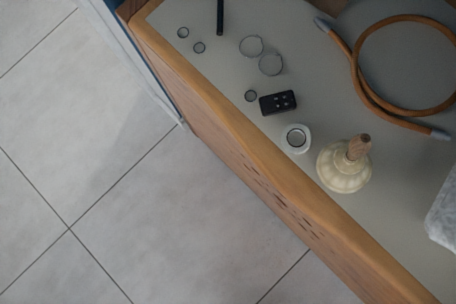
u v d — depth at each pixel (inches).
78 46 65.27
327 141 27.45
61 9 66.86
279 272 55.85
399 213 26.14
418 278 25.29
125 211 59.39
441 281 25.14
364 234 26.12
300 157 27.40
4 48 66.38
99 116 62.62
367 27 28.77
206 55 29.44
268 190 41.26
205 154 59.99
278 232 56.90
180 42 29.82
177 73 30.13
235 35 29.54
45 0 67.46
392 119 26.92
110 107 62.75
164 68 33.44
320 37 28.93
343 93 28.00
